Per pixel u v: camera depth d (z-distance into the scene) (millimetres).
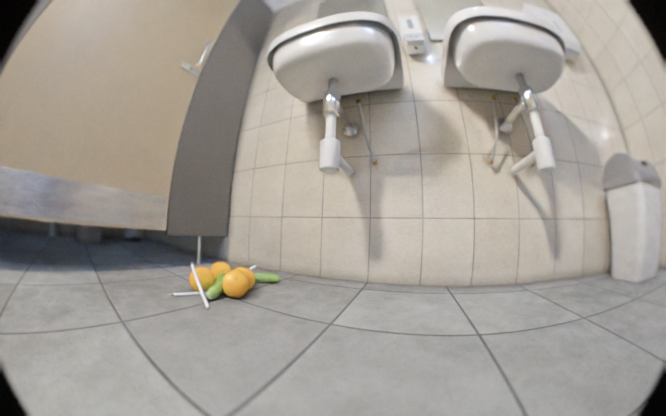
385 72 566
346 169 732
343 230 814
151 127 570
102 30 198
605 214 367
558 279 471
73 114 240
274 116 1000
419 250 706
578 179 452
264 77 1076
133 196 532
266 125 1013
